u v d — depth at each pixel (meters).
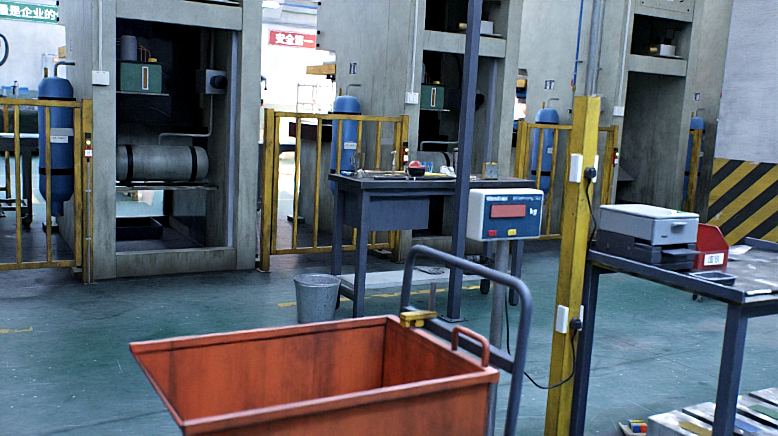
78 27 5.297
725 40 8.882
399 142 5.992
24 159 7.189
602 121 7.406
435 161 6.916
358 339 2.002
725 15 8.874
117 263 5.122
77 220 4.849
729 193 6.277
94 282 4.952
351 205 4.498
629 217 2.326
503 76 6.545
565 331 2.434
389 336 2.023
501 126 6.610
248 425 1.367
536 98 8.237
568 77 7.800
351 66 6.864
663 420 2.331
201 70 5.648
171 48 6.007
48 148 4.702
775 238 5.937
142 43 5.889
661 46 7.647
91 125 4.794
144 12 4.959
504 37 6.520
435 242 6.454
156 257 5.250
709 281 2.122
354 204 4.464
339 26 7.060
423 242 6.390
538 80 8.201
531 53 8.290
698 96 9.218
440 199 7.448
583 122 2.342
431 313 1.953
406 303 2.075
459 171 4.435
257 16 5.340
